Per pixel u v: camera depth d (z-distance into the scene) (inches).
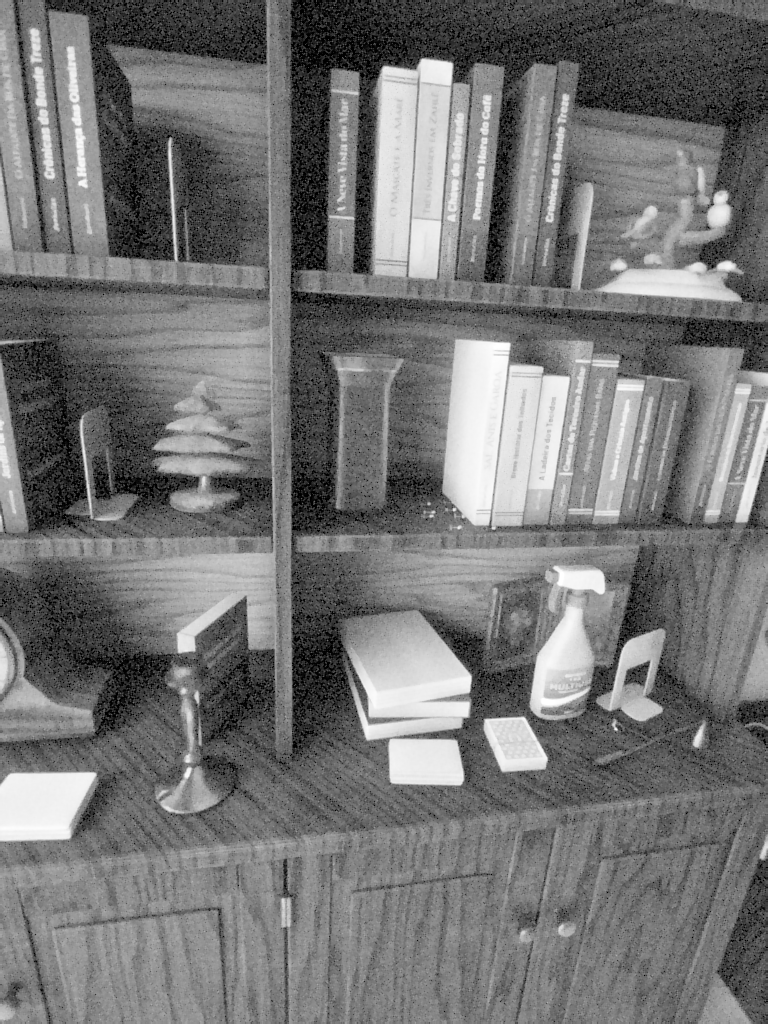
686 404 31.67
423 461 38.14
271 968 28.74
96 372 32.87
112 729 31.96
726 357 28.78
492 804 28.22
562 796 28.92
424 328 35.30
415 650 35.04
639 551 43.44
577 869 30.33
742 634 33.67
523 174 24.46
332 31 25.74
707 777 30.67
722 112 32.22
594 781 30.02
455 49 26.80
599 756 31.85
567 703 34.27
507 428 27.91
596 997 34.51
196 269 22.29
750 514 33.03
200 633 29.37
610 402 28.57
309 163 31.29
